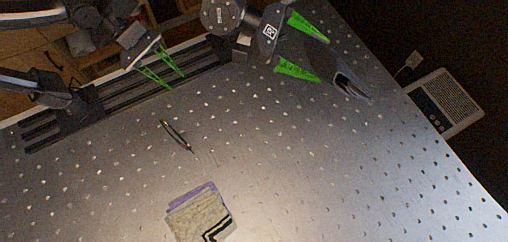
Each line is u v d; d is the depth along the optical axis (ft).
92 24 2.136
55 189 2.673
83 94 2.959
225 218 2.473
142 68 3.116
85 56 5.296
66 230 2.538
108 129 2.909
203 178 2.734
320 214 2.625
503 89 4.179
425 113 4.247
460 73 4.665
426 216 2.628
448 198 2.693
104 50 5.351
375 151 2.861
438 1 4.440
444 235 2.566
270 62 1.671
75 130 2.808
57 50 4.603
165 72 3.108
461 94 4.386
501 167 4.778
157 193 2.676
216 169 2.768
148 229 2.556
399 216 2.627
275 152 2.841
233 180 2.730
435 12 4.572
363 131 2.940
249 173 2.758
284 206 2.647
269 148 2.856
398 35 5.500
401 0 5.060
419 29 5.003
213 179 2.731
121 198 2.654
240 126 2.942
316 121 2.975
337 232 2.569
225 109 3.013
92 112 2.884
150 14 5.026
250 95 3.081
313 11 3.540
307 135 2.915
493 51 4.062
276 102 3.097
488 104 4.471
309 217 2.614
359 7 6.103
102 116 2.869
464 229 2.588
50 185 2.686
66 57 4.872
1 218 2.572
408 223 2.604
